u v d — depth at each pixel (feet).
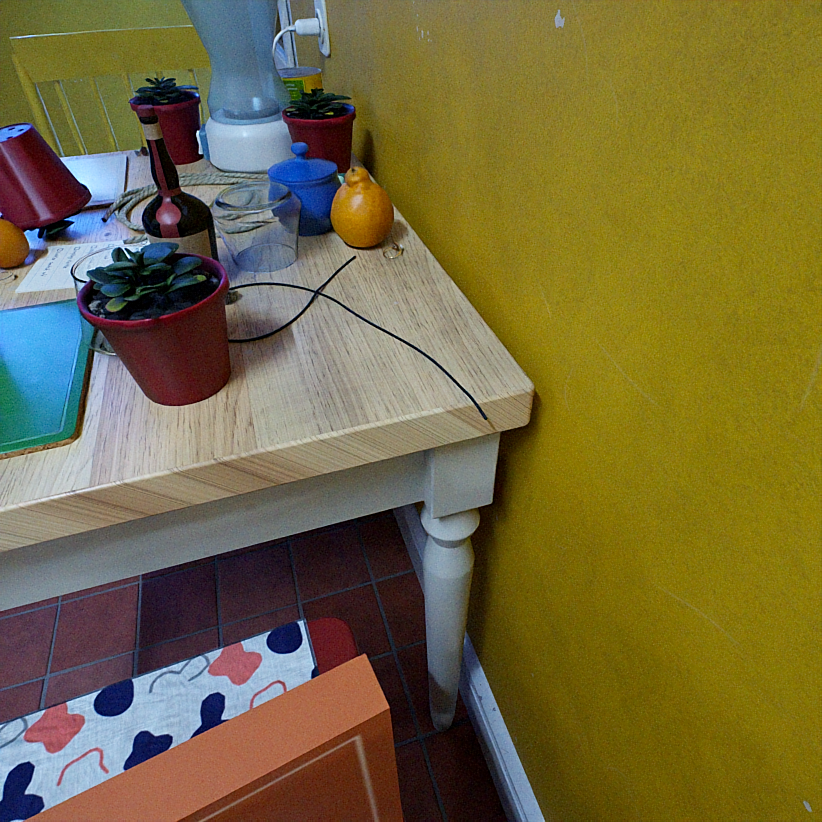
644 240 1.005
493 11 1.340
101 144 7.688
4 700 3.290
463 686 3.145
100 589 3.831
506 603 2.249
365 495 1.688
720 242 0.845
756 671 0.969
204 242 1.713
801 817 0.941
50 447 1.291
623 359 1.143
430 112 1.882
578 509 1.475
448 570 2.007
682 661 1.173
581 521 1.474
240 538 1.637
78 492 1.198
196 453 1.275
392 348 1.575
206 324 1.292
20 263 1.988
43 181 2.006
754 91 0.739
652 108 0.918
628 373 1.137
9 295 1.842
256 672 1.894
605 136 1.046
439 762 3.009
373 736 0.848
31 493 1.194
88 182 2.585
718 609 1.029
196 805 0.725
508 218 1.500
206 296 1.334
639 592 1.276
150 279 1.369
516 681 2.349
